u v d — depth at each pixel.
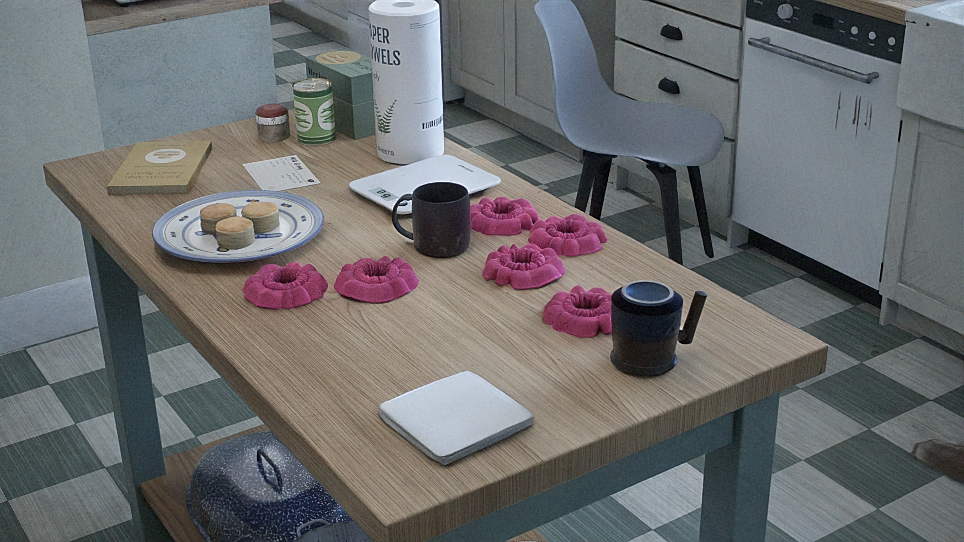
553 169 4.671
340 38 6.170
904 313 3.564
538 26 4.634
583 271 1.908
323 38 6.265
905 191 3.357
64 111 3.385
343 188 2.213
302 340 1.734
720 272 3.895
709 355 1.679
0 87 3.269
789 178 3.719
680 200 4.273
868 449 3.039
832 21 3.419
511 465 1.464
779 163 3.738
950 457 3.001
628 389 1.607
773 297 3.743
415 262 1.945
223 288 1.878
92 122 3.439
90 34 3.480
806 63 3.466
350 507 1.447
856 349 3.463
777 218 3.806
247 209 2.030
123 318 2.434
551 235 1.983
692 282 1.869
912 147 3.300
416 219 1.942
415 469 1.460
